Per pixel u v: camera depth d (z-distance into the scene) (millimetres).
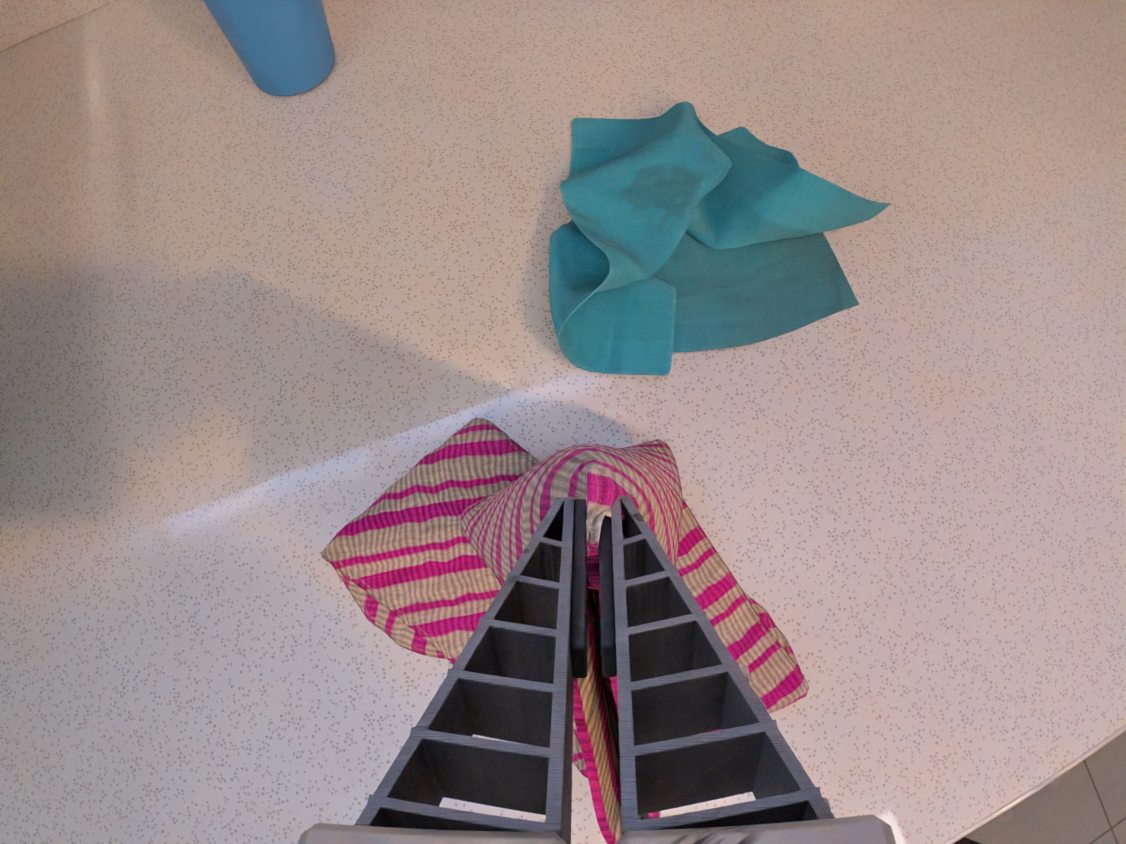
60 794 247
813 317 324
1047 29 407
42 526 286
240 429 304
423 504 279
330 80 375
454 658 266
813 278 331
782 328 321
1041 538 289
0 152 364
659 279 322
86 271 332
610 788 133
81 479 294
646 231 321
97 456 298
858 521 292
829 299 327
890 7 405
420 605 271
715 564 280
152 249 337
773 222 319
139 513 290
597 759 124
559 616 93
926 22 402
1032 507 294
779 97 373
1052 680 268
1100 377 317
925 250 340
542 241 338
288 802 251
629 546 106
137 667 267
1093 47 404
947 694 267
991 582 283
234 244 337
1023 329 325
